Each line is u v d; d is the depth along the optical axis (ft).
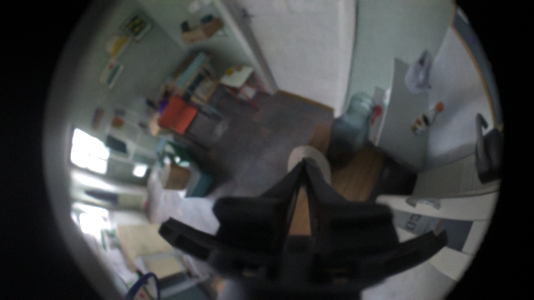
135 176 6.035
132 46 2.949
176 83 3.280
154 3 1.969
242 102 5.944
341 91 3.047
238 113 5.803
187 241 0.190
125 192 4.998
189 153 5.693
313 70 3.379
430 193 0.532
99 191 3.231
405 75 1.253
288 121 4.886
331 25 1.829
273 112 5.219
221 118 6.070
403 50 1.158
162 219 5.565
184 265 4.149
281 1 1.771
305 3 1.627
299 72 3.783
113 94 3.190
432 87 0.944
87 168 2.698
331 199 0.214
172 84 3.949
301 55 3.095
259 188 4.447
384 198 0.805
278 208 0.184
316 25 2.007
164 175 3.704
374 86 2.263
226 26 2.806
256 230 0.174
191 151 6.121
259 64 4.015
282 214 0.209
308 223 1.133
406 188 0.852
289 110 5.019
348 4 1.086
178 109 3.854
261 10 2.188
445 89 0.630
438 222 0.221
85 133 2.406
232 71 4.282
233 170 4.988
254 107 5.270
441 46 0.522
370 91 2.462
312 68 3.327
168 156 5.784
